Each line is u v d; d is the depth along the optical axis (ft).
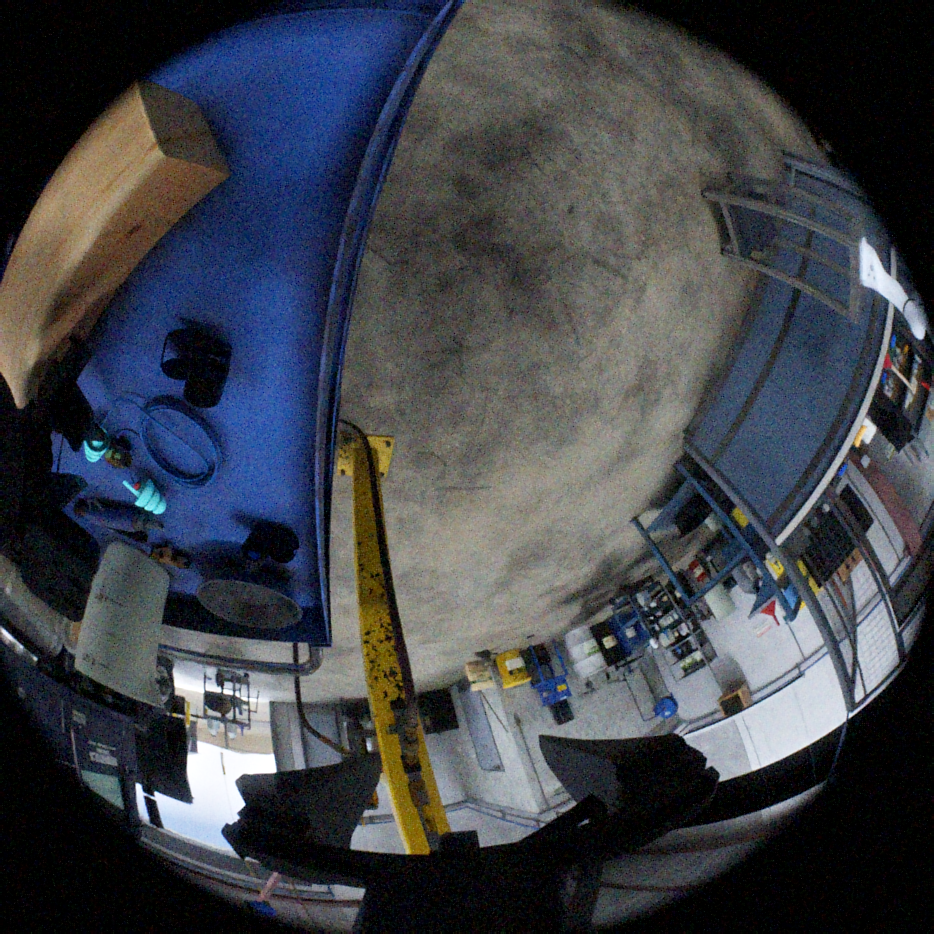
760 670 8.367
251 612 1.165
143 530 0.735
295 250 0.481
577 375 4.114
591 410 4.611
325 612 1.067
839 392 2.030
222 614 1.054
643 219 2.650
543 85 1.367
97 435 0.394
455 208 2.419
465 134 1.844
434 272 2.850
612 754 0.201
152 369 0.513
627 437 5.264
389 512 5.025
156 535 0.841
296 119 0.275
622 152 1.989
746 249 2.476
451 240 2.650
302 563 1.125
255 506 0.883
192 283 0.438
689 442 5.628
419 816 1.005
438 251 2.705
